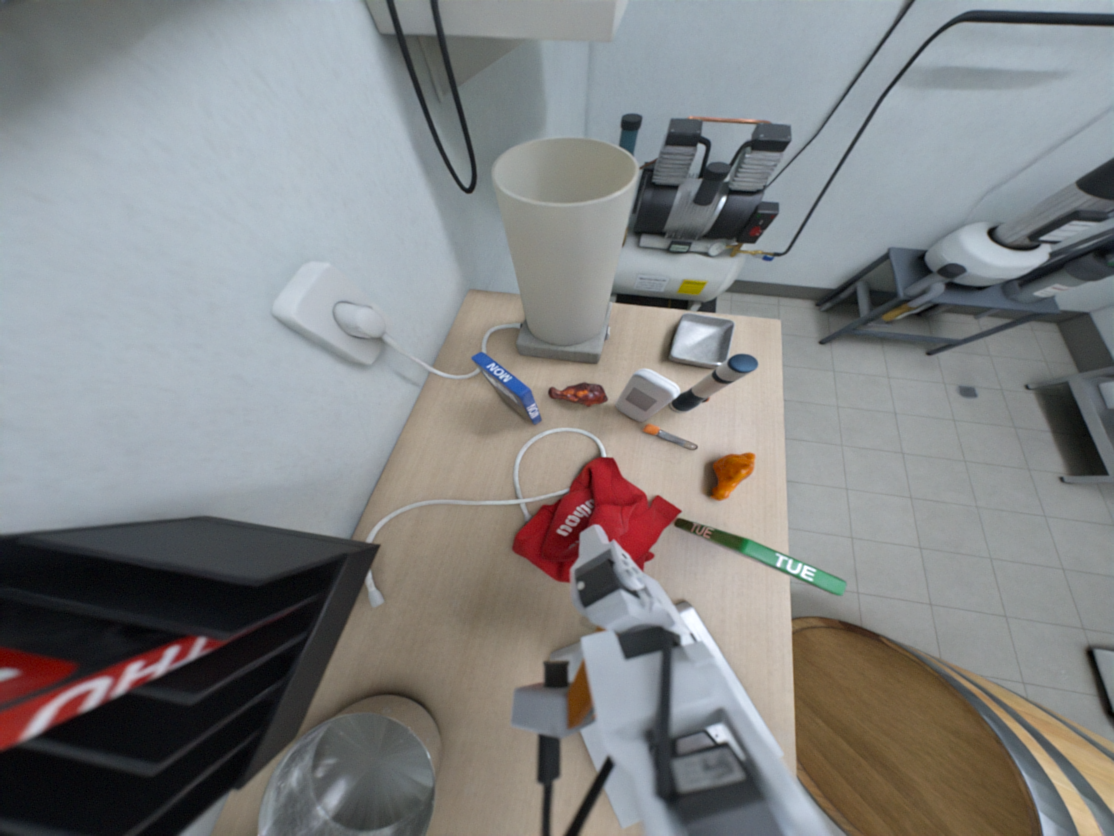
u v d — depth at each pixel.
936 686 0.587
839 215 1.066
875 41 0.673
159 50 0.119
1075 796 0.426
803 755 0.670
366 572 0.157
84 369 0.119
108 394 0.126
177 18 0.121
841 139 0.854
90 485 0.127
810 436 1.225
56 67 0.099
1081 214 0.777
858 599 1.006
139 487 0.142
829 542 1.074
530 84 0.462
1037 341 1.379
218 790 0.109
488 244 0.449
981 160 0.856
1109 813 0.414
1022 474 1.152
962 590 1.011
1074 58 0.658
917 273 1.083
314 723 0.243
